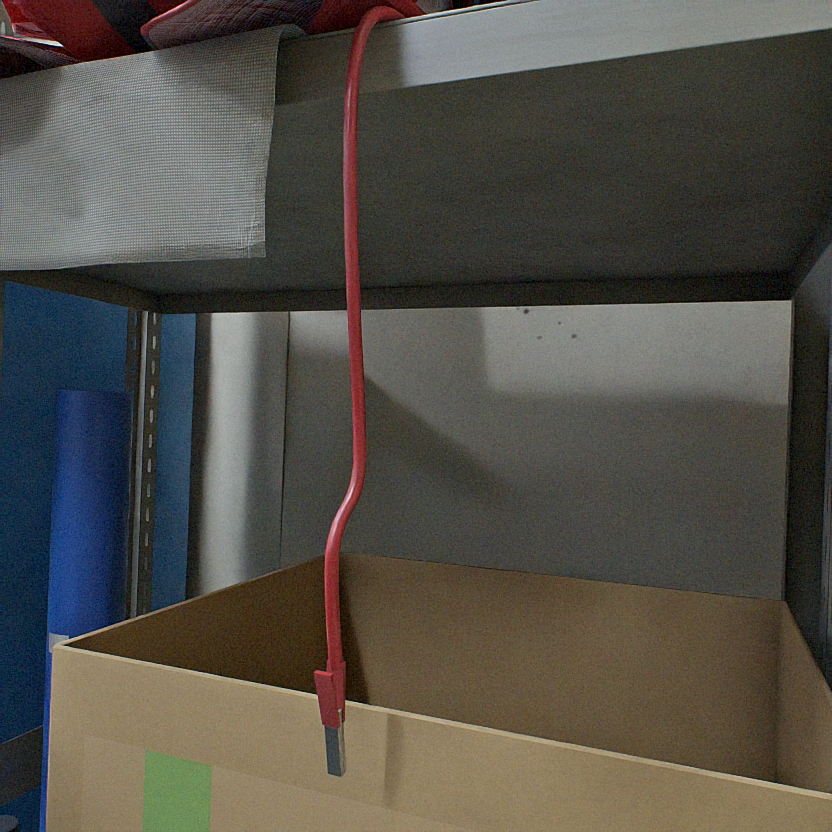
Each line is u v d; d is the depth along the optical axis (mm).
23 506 1043
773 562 1036
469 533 1199
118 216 371
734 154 473
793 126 426
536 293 926
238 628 597
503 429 1181
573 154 483
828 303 812
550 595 677
